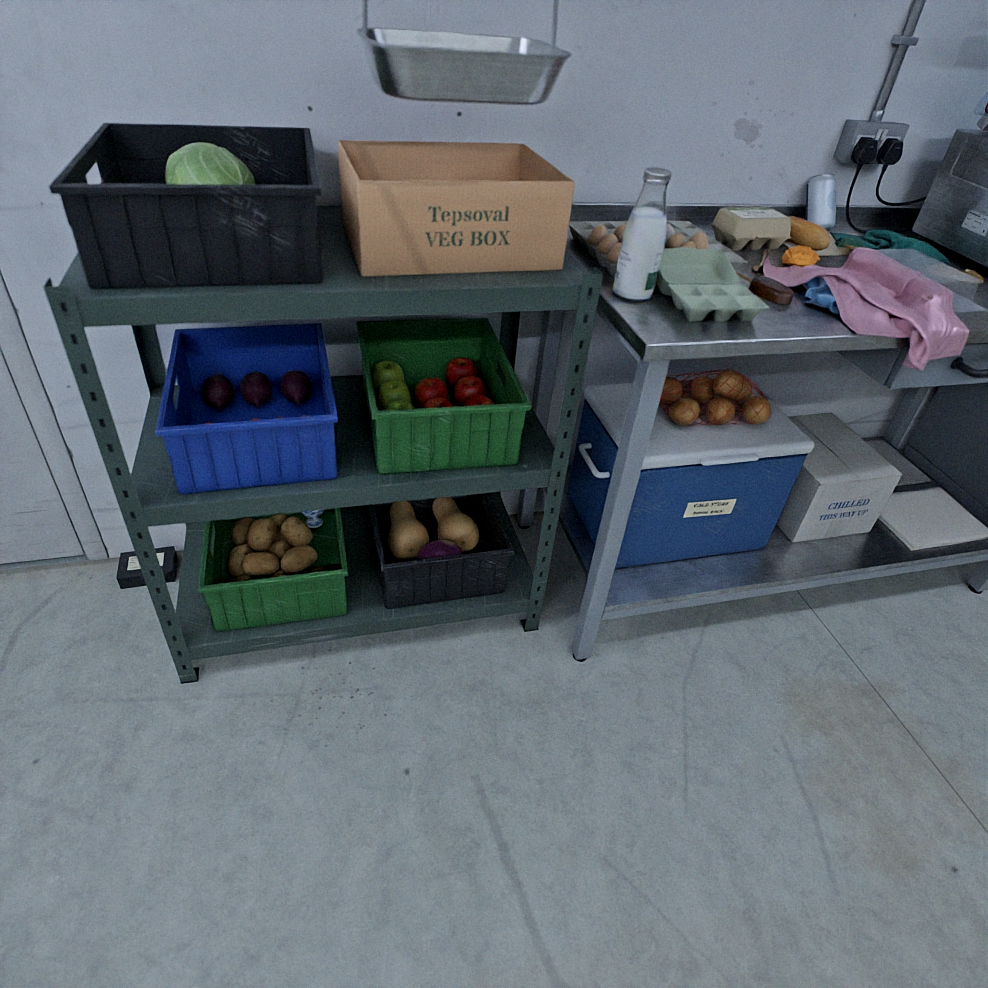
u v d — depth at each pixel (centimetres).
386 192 105.5
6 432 155.8
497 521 166.7
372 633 160.9
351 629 158.2
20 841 126.1
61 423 156.4
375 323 156.3
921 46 151.0
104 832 128.6
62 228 131.7
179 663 150.8
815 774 149.8
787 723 159.6
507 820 136.7
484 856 130.9
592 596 153.2
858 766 152.2
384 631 161.5
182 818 131.9
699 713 159.9
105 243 97.7
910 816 143.8
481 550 179.3
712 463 149.4
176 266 102.0
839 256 154.1
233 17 118.0
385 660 164.7
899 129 157.3
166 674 156.7
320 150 134.5
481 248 115.4
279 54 123.0
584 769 146.6
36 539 175.7
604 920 123.7
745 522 167.8
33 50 113.9
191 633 151.6
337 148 135.1
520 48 114.1
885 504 194.5
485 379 165.3
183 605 157.6
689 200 160.5
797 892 130.1
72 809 131.4
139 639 163.7
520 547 181.9
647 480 149.9
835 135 159.3
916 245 153.3
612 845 134.4
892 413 225.5
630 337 115.7
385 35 108.9
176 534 184.0
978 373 131.3
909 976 120.2
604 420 158.9
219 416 147.5
